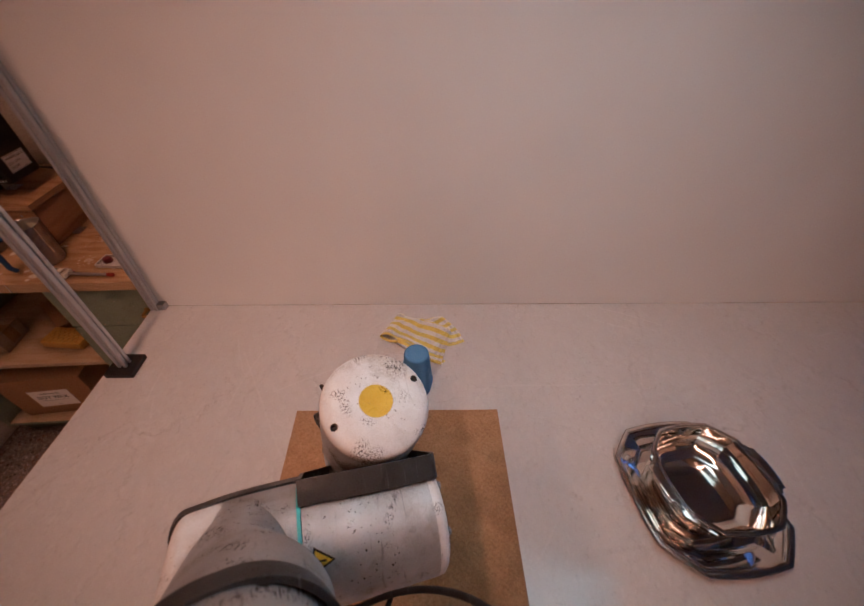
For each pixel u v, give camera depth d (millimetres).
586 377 865
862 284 1008
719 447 698
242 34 627
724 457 693
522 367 885
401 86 680
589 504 671
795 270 973
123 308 1235
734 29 635
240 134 732
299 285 985
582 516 657
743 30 636
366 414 336
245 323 980
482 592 577
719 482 682
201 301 1017
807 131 746
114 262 1202
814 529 650
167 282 973
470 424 777
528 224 873
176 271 950
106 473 706
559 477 705
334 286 989
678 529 643
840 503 680
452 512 657
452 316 1002
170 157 760
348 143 746
